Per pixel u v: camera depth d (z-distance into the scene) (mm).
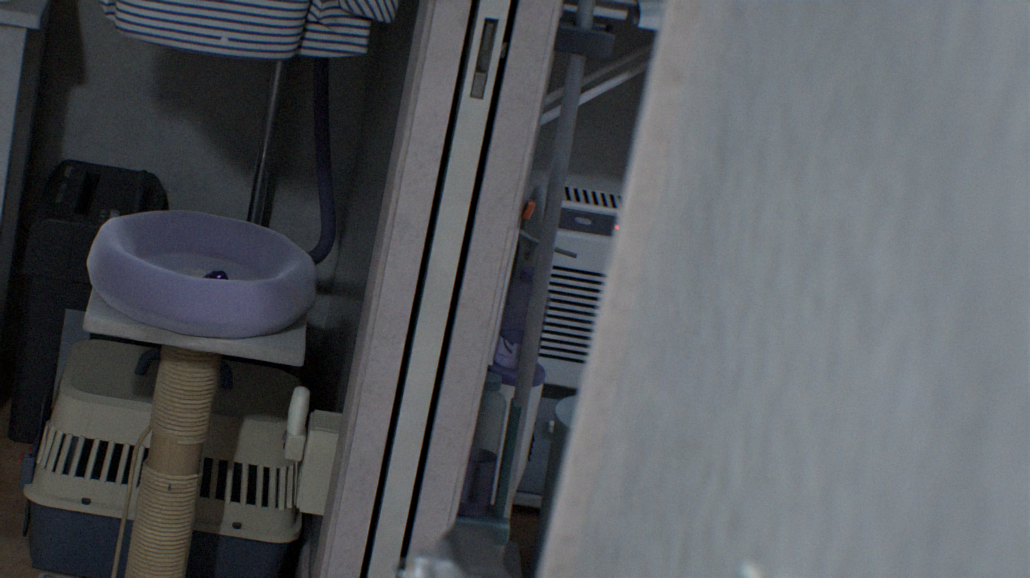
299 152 4650
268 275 3737
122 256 3598
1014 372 768
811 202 1064
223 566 4040
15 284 4752
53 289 4386
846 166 1015
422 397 3512
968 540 786
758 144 1188
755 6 1247
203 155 4658
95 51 4600
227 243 3792
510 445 3797
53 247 4354
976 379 804
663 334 1349
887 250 934
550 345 4418
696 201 1317
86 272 4368
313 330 4764
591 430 1483
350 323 4015
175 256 3769
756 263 1151
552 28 3341
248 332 3593
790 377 1051
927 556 825
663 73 1411
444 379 3503
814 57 1102
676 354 1304
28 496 4011
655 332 1373
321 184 4468
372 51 4584
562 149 3648
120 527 3850
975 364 808
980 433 791
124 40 4591
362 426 3529
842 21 1062
